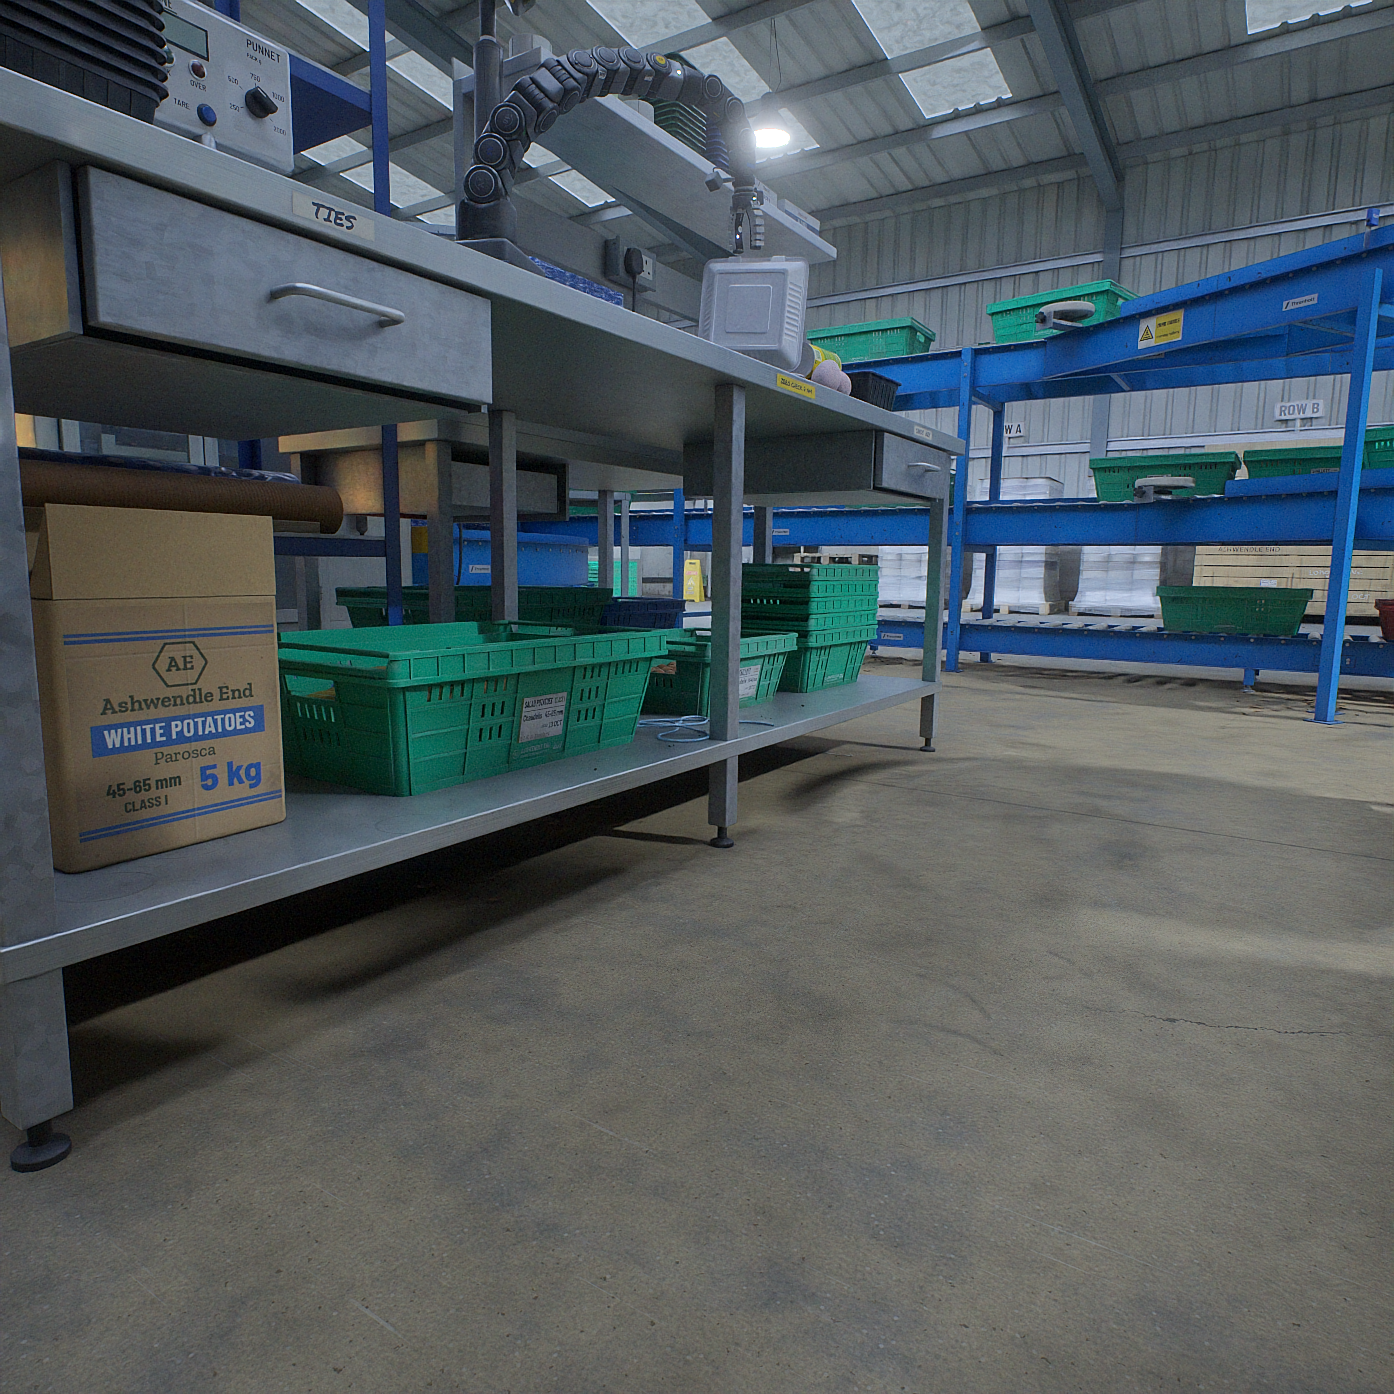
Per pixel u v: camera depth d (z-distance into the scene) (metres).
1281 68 9.648
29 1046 0.758
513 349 1.343
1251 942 1.286
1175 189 11.401
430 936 1.269
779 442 2.202
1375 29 8.735
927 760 2.485
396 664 1.148
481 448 2.018
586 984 1.130
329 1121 0.846
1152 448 11.842
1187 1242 0.708
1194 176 11.277
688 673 1.893
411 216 14.198
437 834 1.097
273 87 1.277
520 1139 0.823
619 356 1.379
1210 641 4.095
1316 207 10.651
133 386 0.961
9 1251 0.682
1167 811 1.987
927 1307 0.642
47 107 0.687
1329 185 10.584
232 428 1.257
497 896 1.413
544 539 4.255
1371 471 3.303
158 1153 0.797
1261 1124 0.861
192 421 1.198
